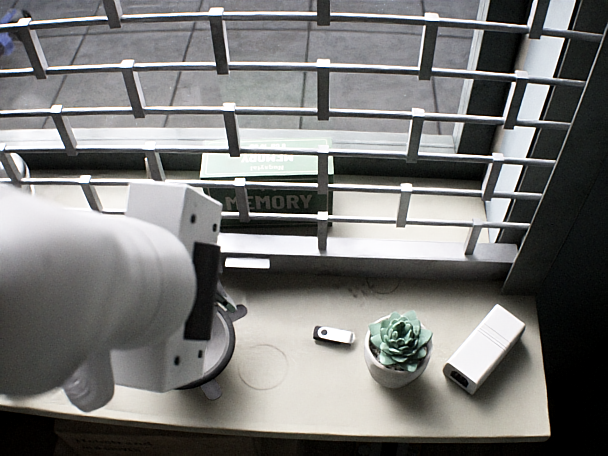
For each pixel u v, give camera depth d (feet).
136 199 1.311
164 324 1.124
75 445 3.313
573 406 4.244
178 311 1.157
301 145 2.956
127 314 0.941
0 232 0.601
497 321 2.726
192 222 1.345
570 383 4.350
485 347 2.658
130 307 0.942
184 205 1.299
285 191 2.951
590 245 2.994
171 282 1.107
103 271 0.715
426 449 4.395
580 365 4.149
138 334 1.059
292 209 3.061
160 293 1.063
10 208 0.631
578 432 4.092
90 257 0.674
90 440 3.221
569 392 4.353
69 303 0.631
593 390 3.909
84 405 1.173
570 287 3.323
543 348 3.945
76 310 0.643
